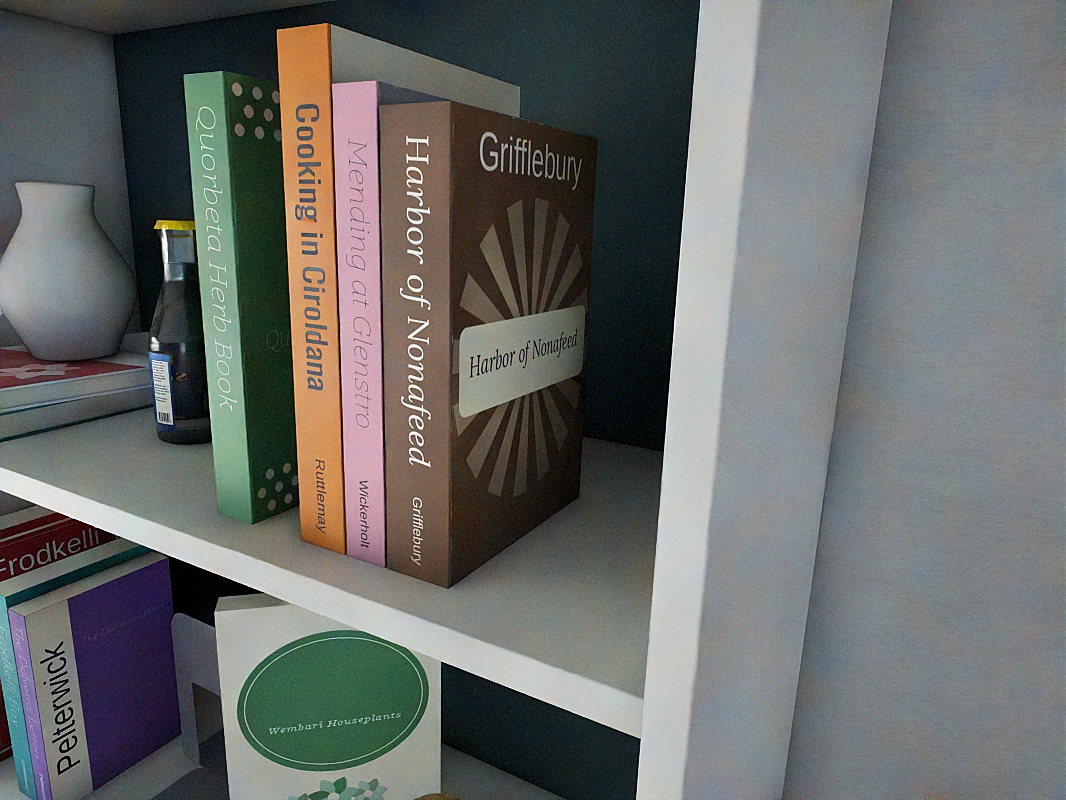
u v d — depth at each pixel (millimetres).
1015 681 509
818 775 595
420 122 307
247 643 543
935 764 547
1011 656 507
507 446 381
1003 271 465
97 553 701
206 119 370
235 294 385
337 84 325
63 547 741
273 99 386
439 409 332
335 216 342
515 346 373
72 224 624
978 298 475
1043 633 494
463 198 315
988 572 504
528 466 405
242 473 412
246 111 373
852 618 556
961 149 463
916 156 476
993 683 516
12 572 702
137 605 698
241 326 390
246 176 379
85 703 666
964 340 483
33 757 654
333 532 384
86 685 665
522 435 394
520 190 355
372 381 349
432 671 586
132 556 715
